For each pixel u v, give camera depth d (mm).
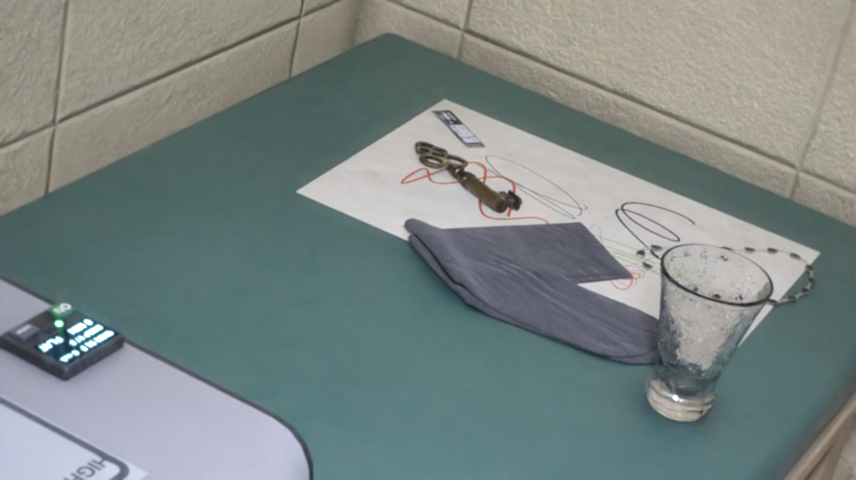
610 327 1692
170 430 1231
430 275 1714
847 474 2143
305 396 1513
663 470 1529
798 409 1651
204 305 1595
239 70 2037
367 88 2017
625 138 2044
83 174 1858
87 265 1611
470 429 1522
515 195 1850
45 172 1800
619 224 1872
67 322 1293
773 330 1758
